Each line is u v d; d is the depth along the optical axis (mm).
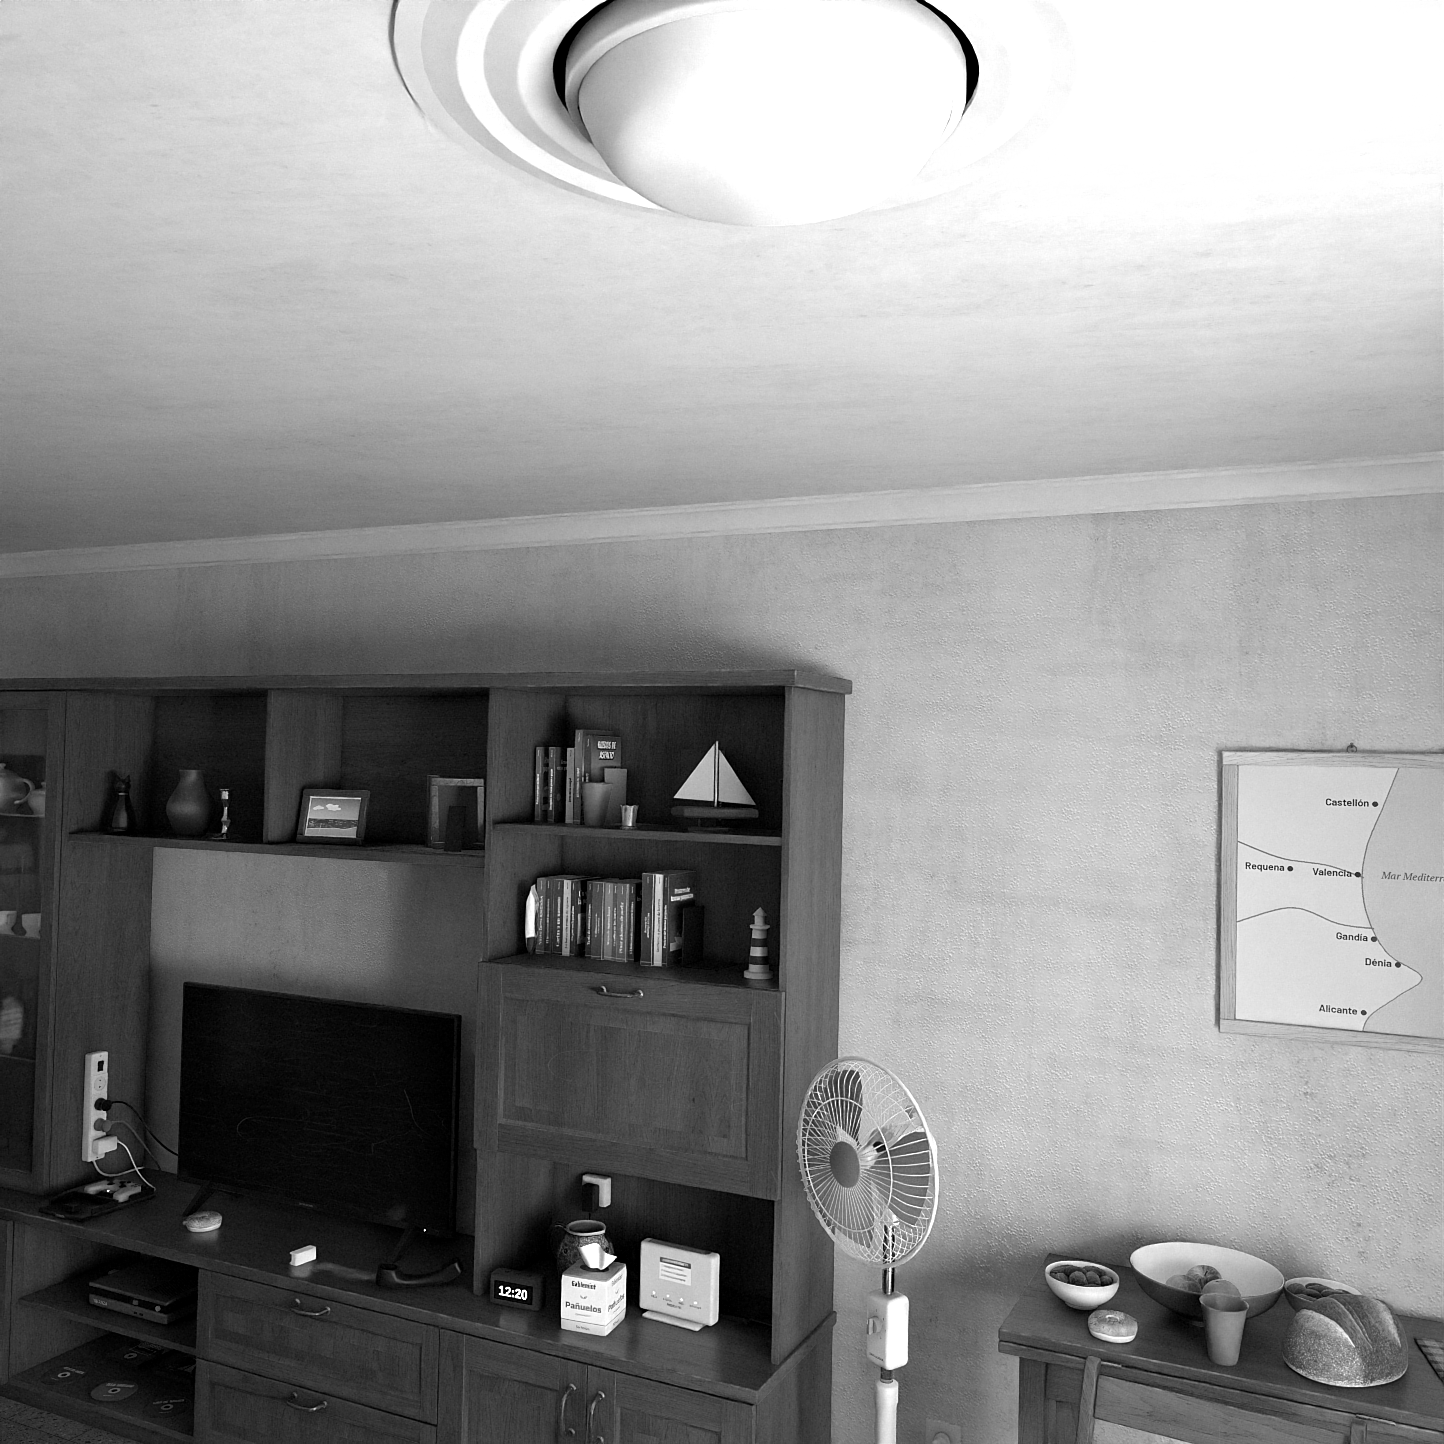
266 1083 3729
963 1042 3116
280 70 1283
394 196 1566
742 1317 3097
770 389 2337
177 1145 4172
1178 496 2933
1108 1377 2334
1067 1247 2999
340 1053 3620
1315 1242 2783
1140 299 1853
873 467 2928
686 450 2807
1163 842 2939
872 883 3224
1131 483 2946
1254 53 1215
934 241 1664
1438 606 2725
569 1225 3255
